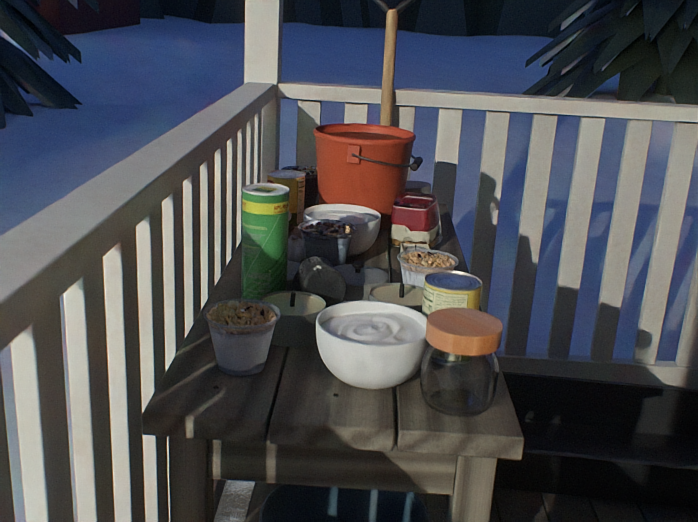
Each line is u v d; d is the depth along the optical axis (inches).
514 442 33.73
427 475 36.41
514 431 34.14
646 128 85.26
